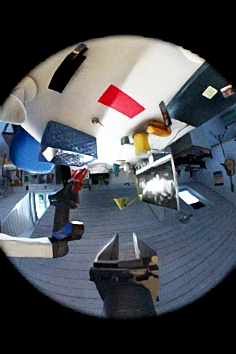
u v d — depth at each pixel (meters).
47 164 0.555
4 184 1.492
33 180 1.969
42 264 0.613
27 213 1.798
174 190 0.450
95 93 0.193
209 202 1.923
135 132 0.426
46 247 0.181
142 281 0.063
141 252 0.098
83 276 0.657
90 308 0.298
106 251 0.105
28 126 0.226
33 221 1.935
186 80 0.137
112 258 0.097
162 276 0.679
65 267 0.702
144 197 0.823
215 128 1.382
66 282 0.527
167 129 0.364
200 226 1.290
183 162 1.292
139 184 0.911
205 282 0.411
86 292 0.481
